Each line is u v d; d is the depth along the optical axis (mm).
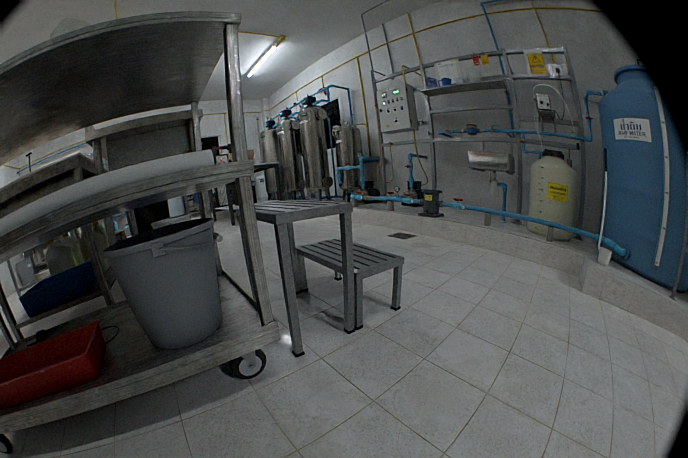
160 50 284
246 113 4807
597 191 894
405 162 2705
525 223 1507
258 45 2387
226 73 323
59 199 258
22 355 322
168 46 281
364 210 2334
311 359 660
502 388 427
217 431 445
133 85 378
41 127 291
